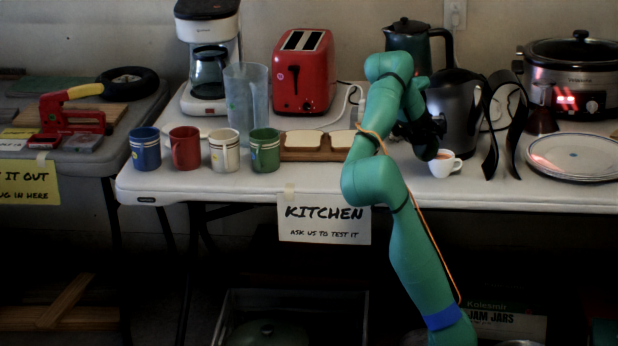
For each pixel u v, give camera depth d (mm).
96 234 3407
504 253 3222
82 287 3185
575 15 2842
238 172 2397
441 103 2361
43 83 2979
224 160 2336
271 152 2361
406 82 1975
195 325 3059
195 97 2750
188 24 2623
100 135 2594
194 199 2347
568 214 2248
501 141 2512
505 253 3221
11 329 3072
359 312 2879
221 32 2634
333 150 2445
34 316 3076
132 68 2976
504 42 2905
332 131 2534
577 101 2571
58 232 3424
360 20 2935
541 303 2847
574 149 2415
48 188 2563
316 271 2948
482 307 2884
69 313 3083
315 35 2822
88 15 3048
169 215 3333
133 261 3433
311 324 2976
